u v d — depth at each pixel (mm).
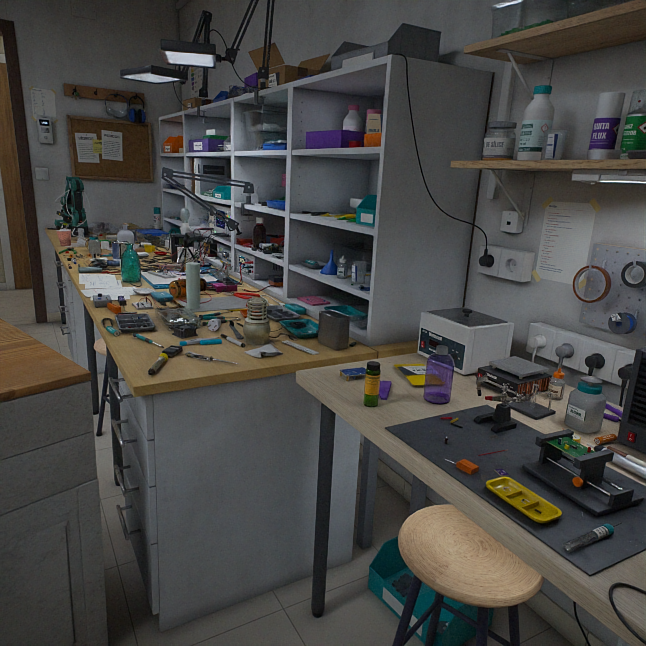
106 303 1926
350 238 2178
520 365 1342
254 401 1456
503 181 1595
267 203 2248
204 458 1426
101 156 4177
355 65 1555
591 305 1363
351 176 2106
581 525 819
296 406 1529
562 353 1395
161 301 2037
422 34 1611
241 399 1435
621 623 665
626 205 1288
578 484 883
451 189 1625
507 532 809
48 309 4288
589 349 1357
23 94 3856
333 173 2064
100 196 4258
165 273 2507
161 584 1463
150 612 1567
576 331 1431
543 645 1527
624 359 1282
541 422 1167
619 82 1279
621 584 704
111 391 2049
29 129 3924
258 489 1540
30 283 5349
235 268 2607
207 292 2239
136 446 1487
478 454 1010
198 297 1956
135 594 1629
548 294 1495
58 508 1247
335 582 1708
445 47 1754
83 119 4057
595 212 1354
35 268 4162
